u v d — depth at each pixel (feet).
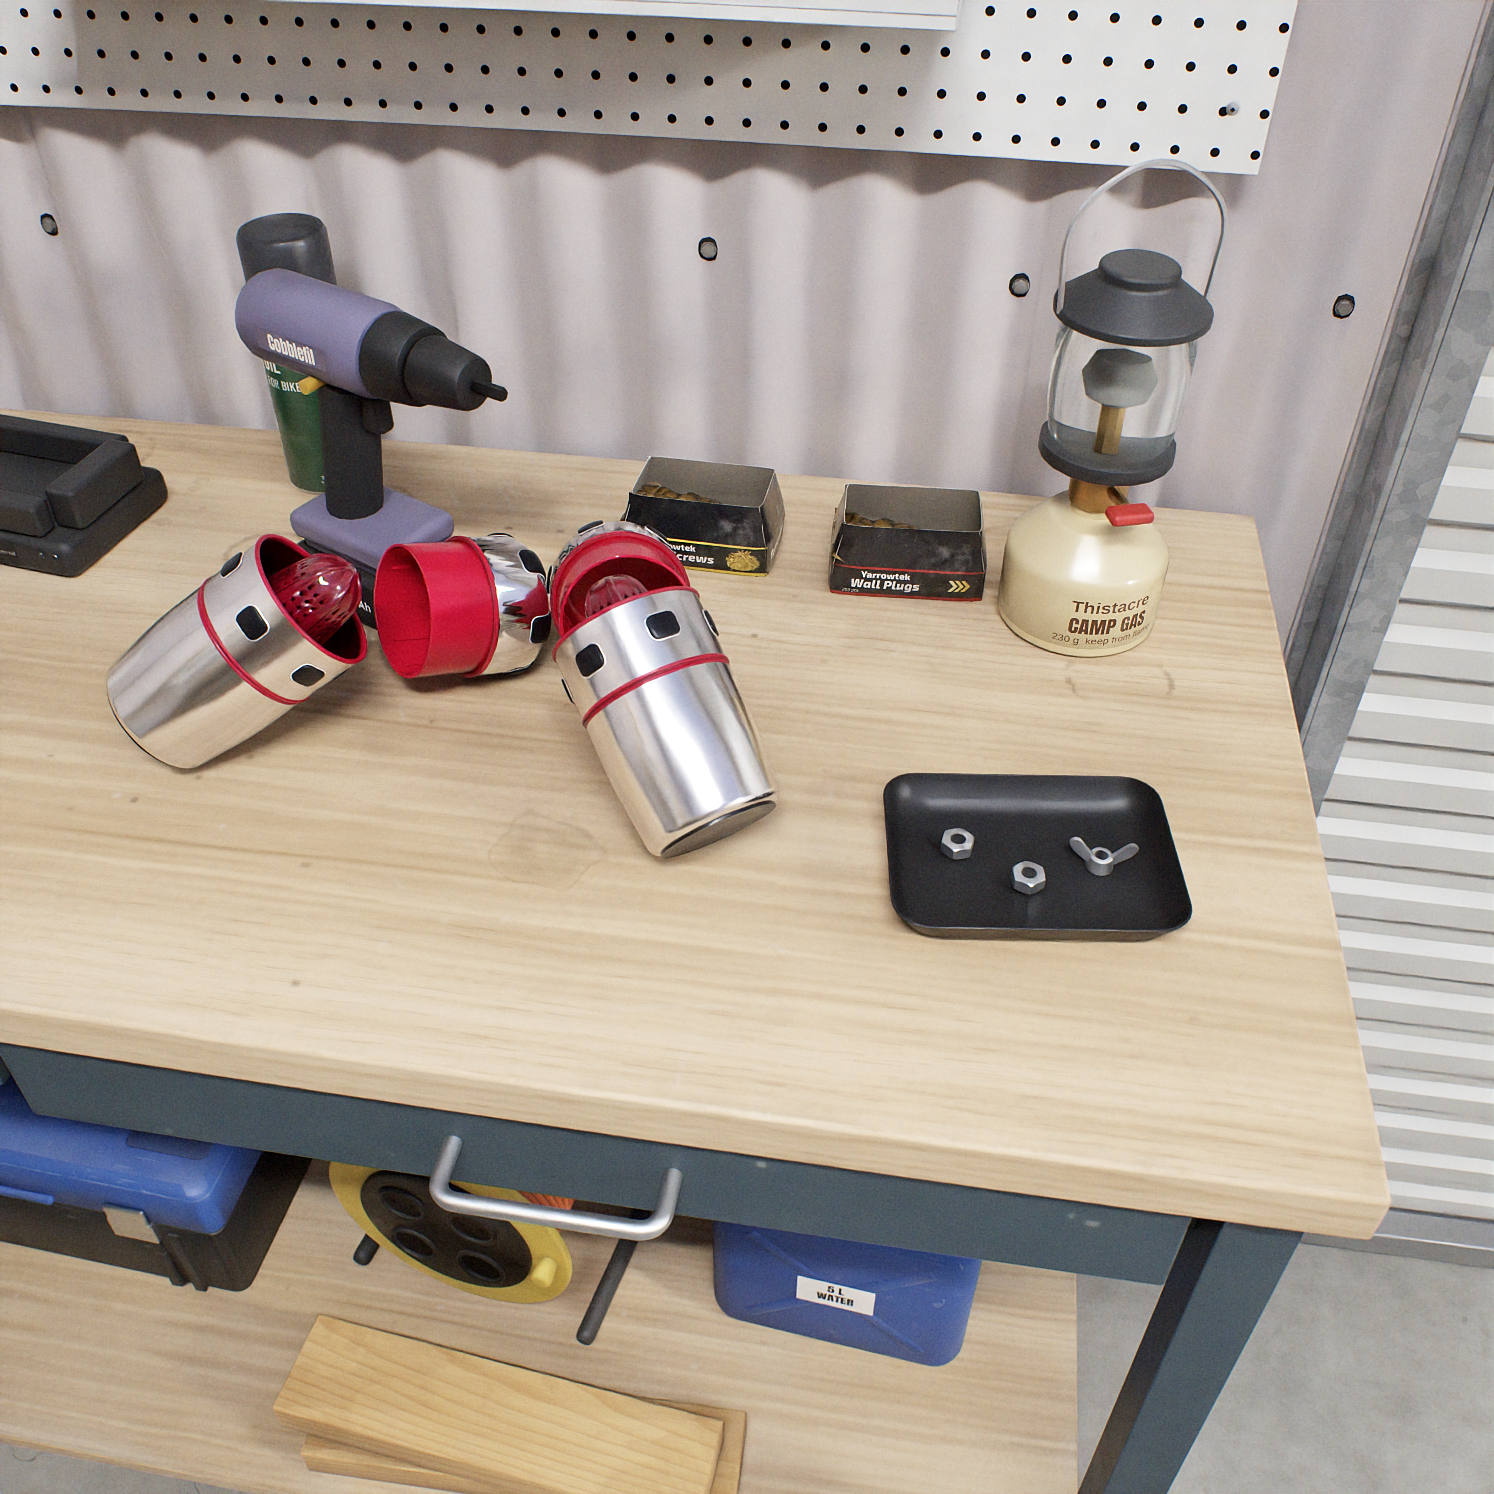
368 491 3.024
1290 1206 2.125
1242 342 3.314
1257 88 2.839
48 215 3.602
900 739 2.873
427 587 2.730
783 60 2.953
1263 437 3.421
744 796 2.427
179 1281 4.410
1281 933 2.483
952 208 3.198
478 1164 2.497
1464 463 3.271
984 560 3.180
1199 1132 2.175
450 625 2.760
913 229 3.281
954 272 3.284
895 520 3.372
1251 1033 2.318
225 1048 2.312
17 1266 4.500
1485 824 3.959
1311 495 3.537
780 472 3.739
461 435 3.810
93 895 2.535
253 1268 4.445
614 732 2.461
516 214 3.403
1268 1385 4.819
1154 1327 2.725
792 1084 2.240
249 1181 4.305
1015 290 3.318
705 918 2.504
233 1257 4.295
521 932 2.477
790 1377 4.255
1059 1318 4.400
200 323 3.685
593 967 2.418
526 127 3.132
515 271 3.507
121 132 3.416
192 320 3.679
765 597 3.247
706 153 3.243
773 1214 2.448
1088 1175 2.154
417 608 2.994
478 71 3.067
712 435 3.724
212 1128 2.569
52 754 2.823
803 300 3.438
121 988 2.375
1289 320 3.221
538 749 2.843
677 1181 2.389
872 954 2.444
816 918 2.506
